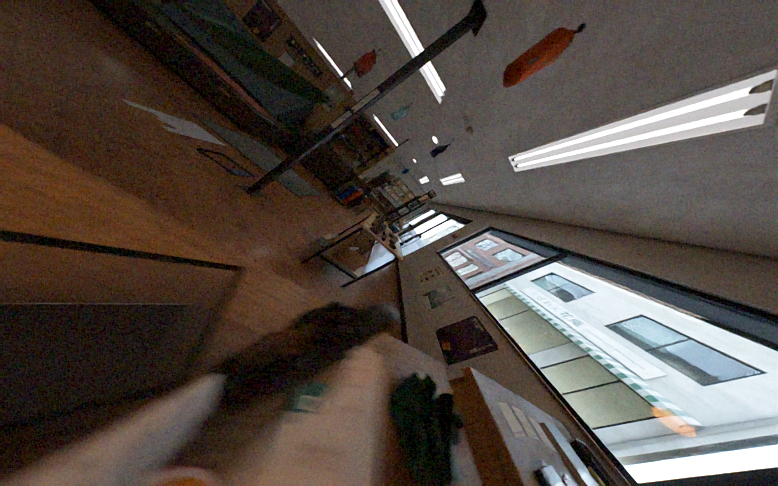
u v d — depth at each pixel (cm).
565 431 62.6
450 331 136.4
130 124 100.6
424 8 121.9
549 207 174.5
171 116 134.6
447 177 365.8
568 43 70.9
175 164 104.5
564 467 36.2
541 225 193.5
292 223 155.9
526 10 82.9
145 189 80.9
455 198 411.2
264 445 10.3
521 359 96.7
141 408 8.3
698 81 62.1
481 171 225.9
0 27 84.0
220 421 9.8
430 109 211.4
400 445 16.6
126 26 172.4
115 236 12.0
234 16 230.0
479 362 106.5
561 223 178.3
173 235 14.8
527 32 88.5
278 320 16.3
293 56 280.6
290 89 120.5
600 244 133.4
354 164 372.1
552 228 179.3
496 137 160.0
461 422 22.3
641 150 87.9
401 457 15.8
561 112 103.3
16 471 5.9
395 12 147.0
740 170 69.2
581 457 50.8
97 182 13.4
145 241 13.0
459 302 158.0
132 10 167.5
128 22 171.2
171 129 123.9
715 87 60.3
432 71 162.2
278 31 265.4
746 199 73.4
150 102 127.9
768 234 75.8
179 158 110.2
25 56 83.1
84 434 7.0
